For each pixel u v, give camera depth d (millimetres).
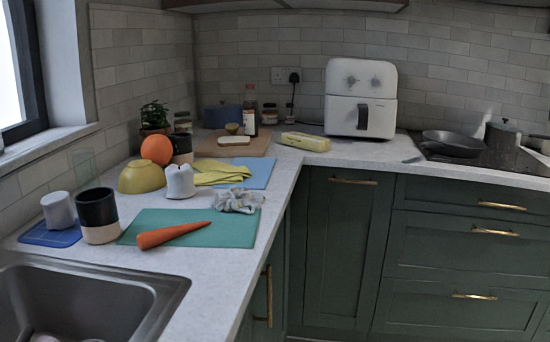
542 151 1402
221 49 1649
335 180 1220
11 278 640
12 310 647
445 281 1353
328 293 1507
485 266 1291
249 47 1620
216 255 666
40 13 855
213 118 1577
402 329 1507
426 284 1379
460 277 1330
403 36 1440
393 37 1454
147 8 1192
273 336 1253
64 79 950
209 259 654
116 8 1011
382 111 1302
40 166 837
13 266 637
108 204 681
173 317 518
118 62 1098
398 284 1407
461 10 1310
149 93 1337
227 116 1572
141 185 938
